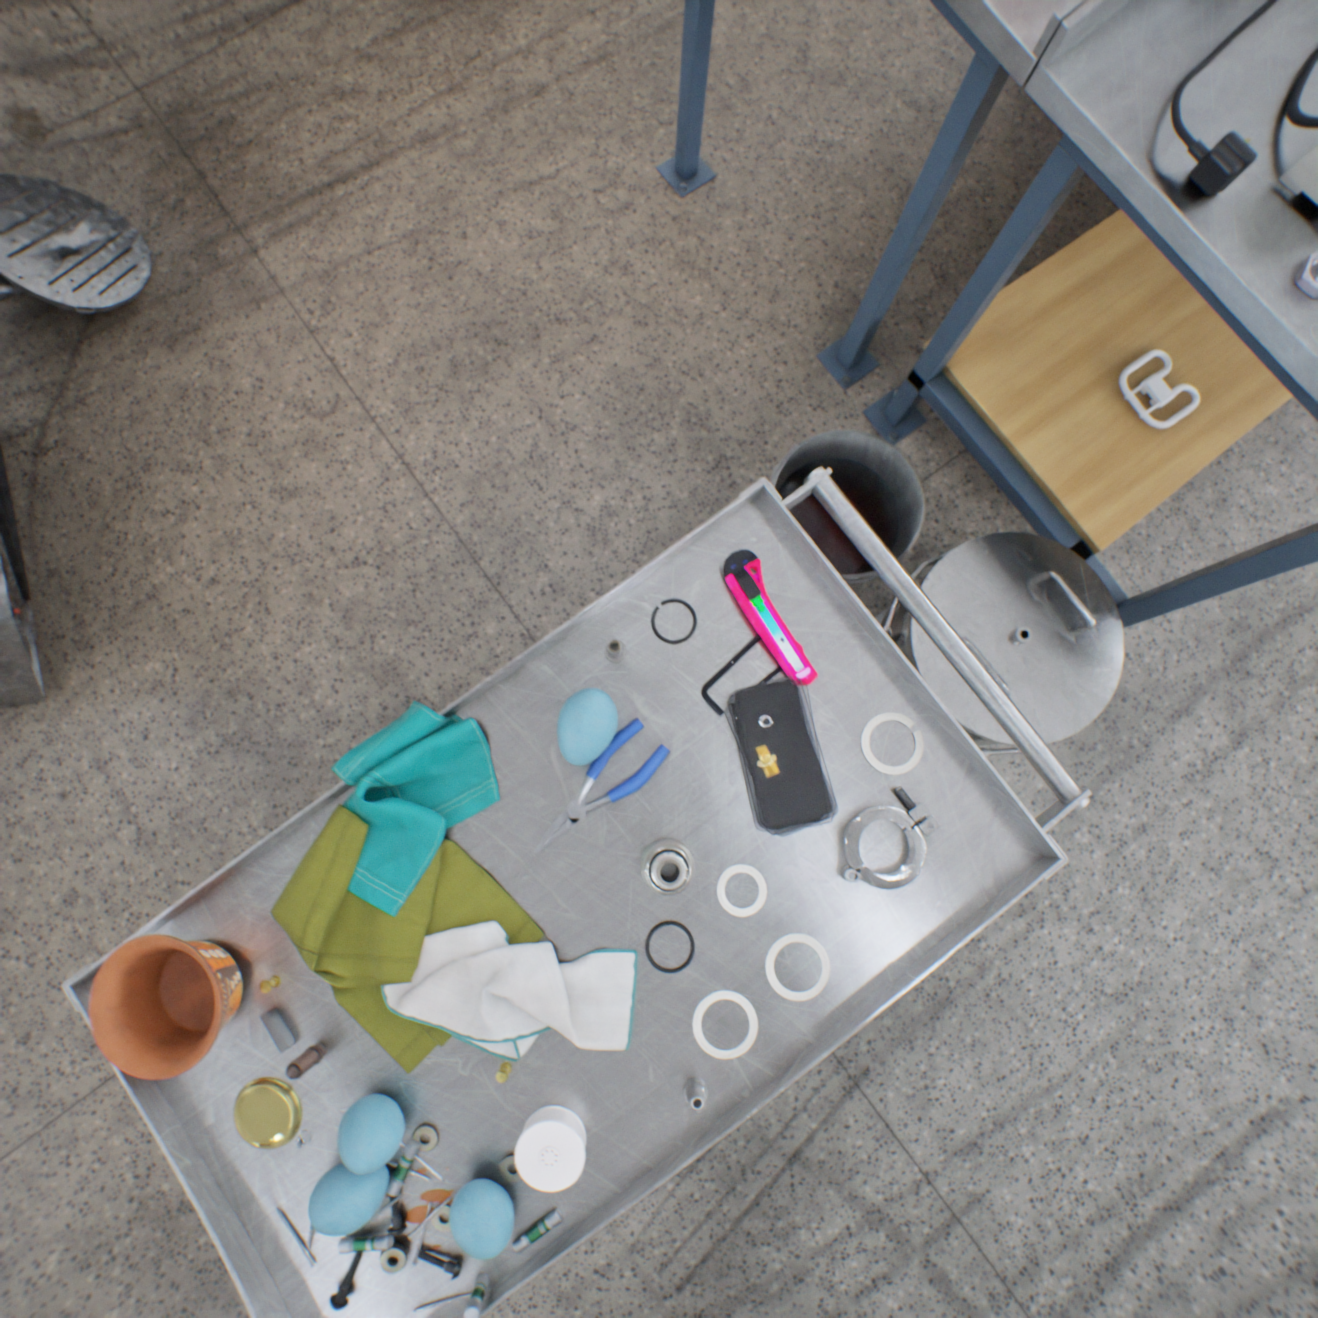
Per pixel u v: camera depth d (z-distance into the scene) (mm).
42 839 1546
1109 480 1455
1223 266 837
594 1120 753
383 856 775
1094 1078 1499
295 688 1601
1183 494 1688
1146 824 1577
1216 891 1557
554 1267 1436
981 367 1487
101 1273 1430
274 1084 747
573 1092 756
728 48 1854
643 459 1685
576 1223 737
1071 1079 1498
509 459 1682
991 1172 1470
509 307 1736
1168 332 1506
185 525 1652
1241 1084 1499
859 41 1863
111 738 1580
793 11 1874
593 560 1649
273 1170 740
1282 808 1584
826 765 808
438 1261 720
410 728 771
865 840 796
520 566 1645
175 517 1654
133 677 1600
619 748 808
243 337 1720
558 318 1733
